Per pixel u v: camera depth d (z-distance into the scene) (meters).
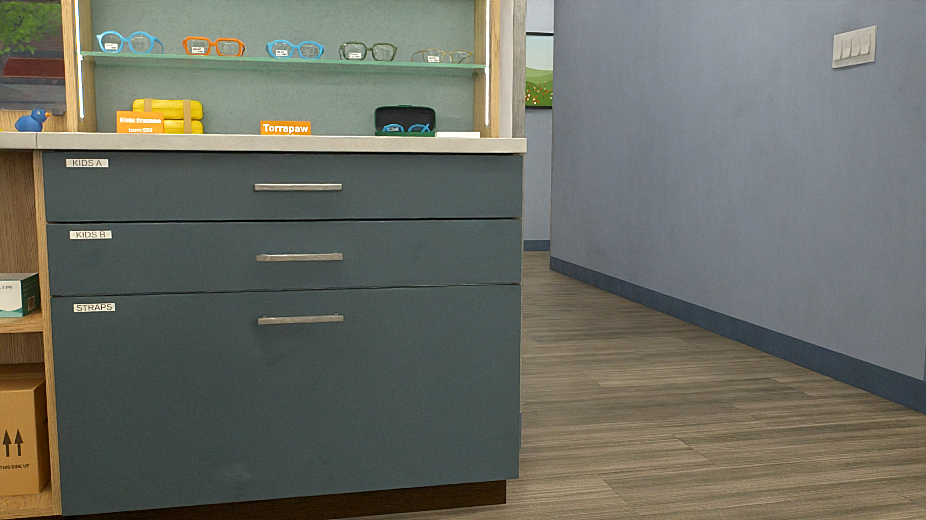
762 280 3.299
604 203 4.911
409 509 1.746
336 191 1.567
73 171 1.460
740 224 3.450
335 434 1.621
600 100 4.939
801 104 3.027
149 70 1.818
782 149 3.148
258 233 1.544
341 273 1.587
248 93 1.870
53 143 1.429
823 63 2.899
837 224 2.844
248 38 1.856
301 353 1.588
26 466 1.584
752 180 3.354
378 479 1.651
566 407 2.518
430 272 1.626
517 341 1.683
